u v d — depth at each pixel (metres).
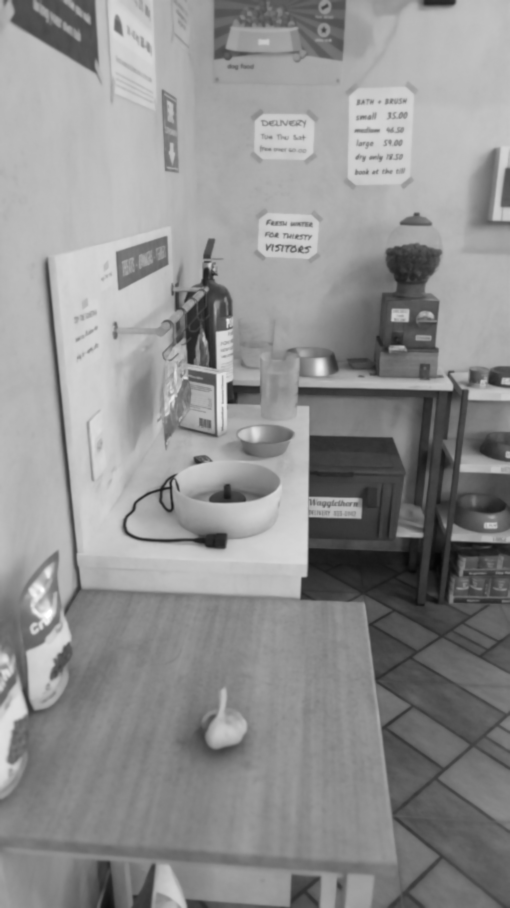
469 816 1.698
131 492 1.435
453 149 2.271
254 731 0.884
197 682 0.972
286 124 2.282
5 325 0.905
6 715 0.773
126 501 1.394
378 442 2.553
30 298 0.983
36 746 0.858
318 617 1.122
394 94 2.225
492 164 2.278
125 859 0.776
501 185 2.231
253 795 0.790
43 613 0.886
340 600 2.599
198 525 1.243
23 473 0.979
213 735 0.835
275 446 1.603
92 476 1.224
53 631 0.899
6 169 0.891
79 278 1.125
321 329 2.520
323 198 2.358
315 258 2.430
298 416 1.919
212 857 0.726
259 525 1.252
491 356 2.508
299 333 2.532
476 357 2.514
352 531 2.401
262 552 1.201
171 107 1.897
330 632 1.084
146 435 1.641
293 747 0.859
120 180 1.425
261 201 2.377
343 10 2.150
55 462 1.104
